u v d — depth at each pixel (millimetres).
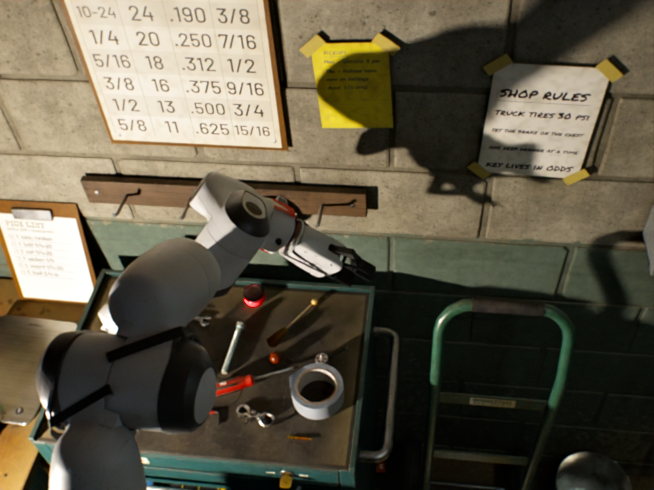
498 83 1309
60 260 1813
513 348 1936
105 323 1576
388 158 1489
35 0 1307
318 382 1565
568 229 1577
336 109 1398
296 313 1690
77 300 1885
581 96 1308
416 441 2281
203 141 1498
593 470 2285
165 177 1609
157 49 1341
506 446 2353
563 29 1223
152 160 1578
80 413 841
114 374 837
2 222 1766
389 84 1340
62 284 1859
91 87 1428
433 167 1491
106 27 1318
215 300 1728
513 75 1293
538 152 1417
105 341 868
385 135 1443
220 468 1493
